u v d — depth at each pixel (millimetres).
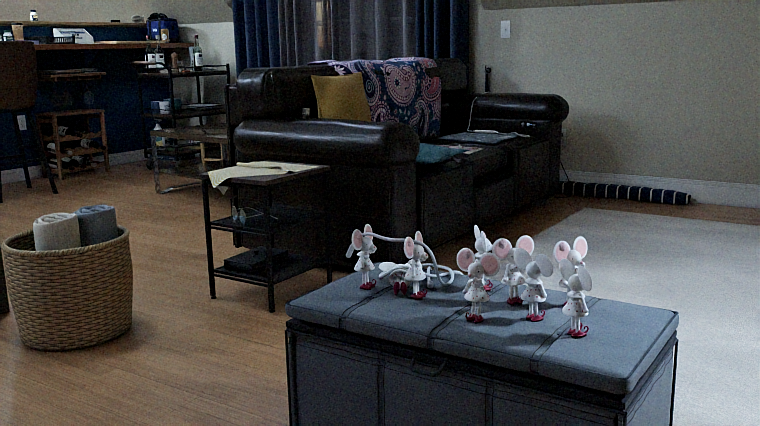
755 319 2664
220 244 3851
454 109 4794
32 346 2533
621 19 4639
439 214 3366
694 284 3056
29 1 7402
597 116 4840
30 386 2263
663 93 4589
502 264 3370
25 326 2516
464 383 1487
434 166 3484
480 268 1515
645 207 4497
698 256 3446
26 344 2553
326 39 6038
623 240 3747
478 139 4282
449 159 3715
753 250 3525
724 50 4356
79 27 6163
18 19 7868
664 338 1492
